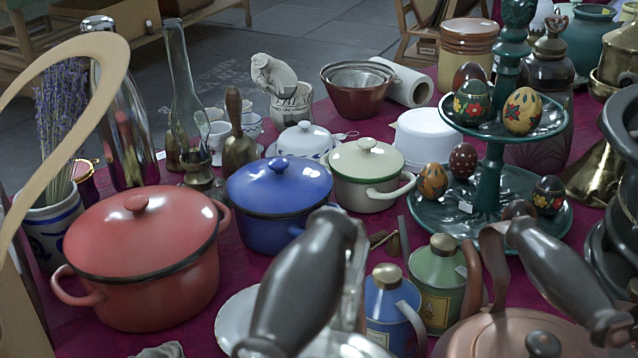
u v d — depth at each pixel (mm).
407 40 2959
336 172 730
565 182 787
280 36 3897
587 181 755
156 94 3065
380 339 507
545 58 759
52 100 565
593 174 751
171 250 548
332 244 229
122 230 564
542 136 578
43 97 571
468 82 595
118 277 527
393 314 495
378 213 760
